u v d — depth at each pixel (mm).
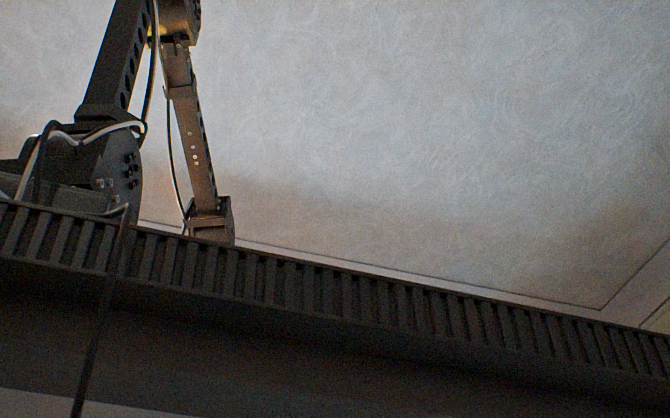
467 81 2169
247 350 447
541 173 2440
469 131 2308
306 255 2733
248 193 2507
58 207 513
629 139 2333
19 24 2029
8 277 402
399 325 447
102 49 729
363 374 462
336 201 2536
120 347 422
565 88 2188
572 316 499
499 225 2625
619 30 2044
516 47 2084
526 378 479
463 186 2484
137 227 434
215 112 2253
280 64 2125
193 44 960
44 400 541
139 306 422
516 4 1985
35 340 408
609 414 503
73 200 521
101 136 615
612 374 475
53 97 2211
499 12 2002
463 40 2067
